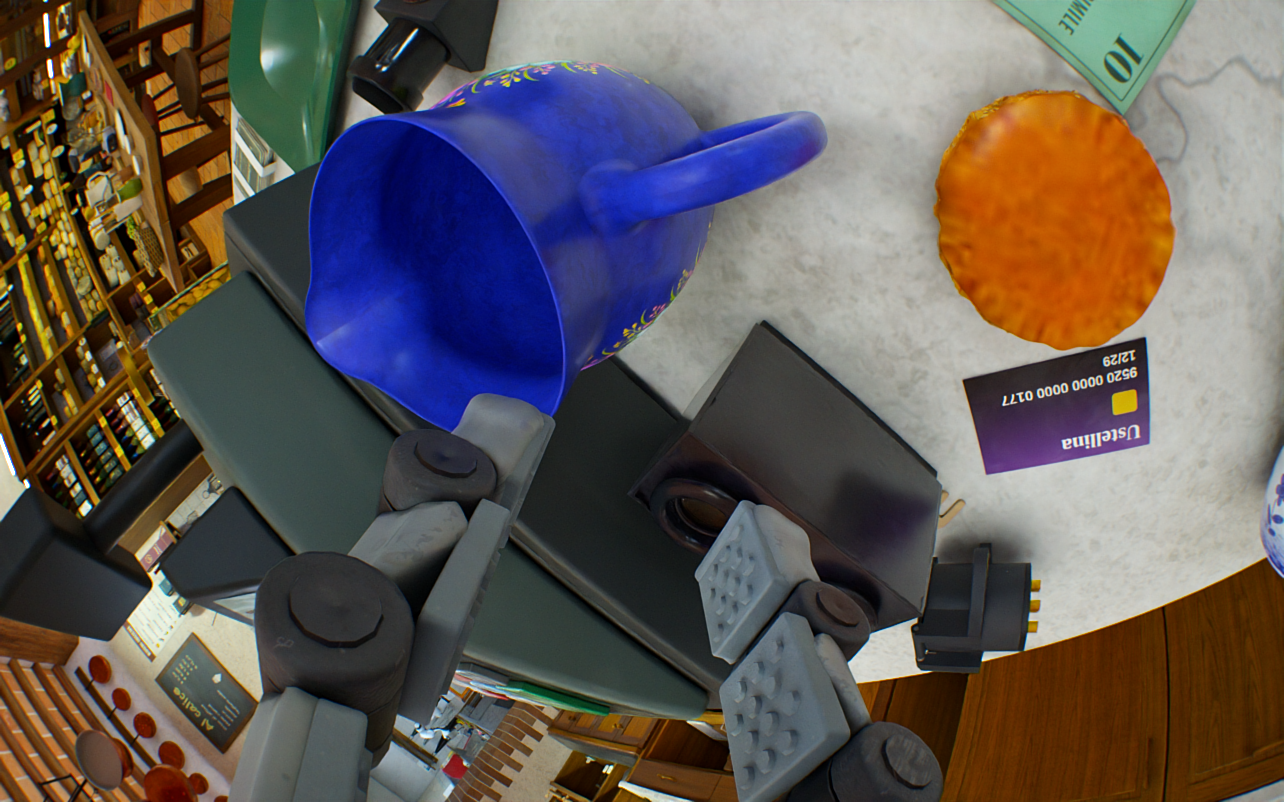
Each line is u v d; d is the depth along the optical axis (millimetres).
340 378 207
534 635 203
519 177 93
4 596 71
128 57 1807
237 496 168
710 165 89
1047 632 241
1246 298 91
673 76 167
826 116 152
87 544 128
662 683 220
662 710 216
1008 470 198
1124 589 192
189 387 162
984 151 119
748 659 64
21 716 746
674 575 232
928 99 130
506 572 209
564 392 118
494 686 287
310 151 267
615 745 2487
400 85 164
